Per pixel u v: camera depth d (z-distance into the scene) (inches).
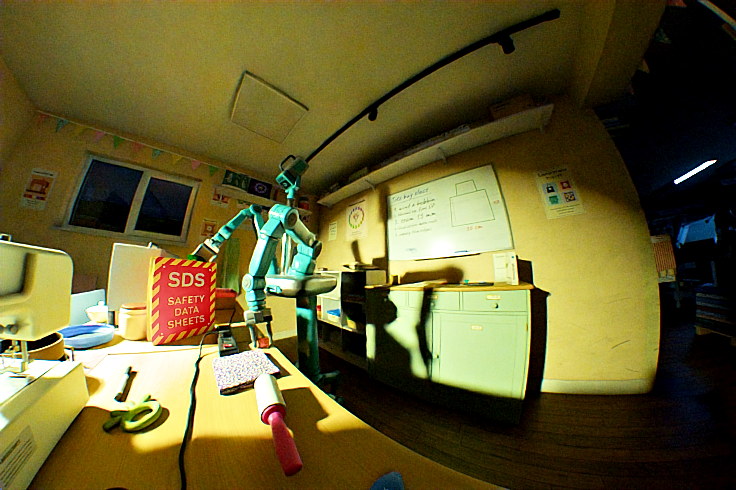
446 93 40.67
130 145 32.68
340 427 7.56
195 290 18.57
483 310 31.73
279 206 22.34
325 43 27.21
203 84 29.34
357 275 77.14
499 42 21.85
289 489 3.29
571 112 26.69
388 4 18.66
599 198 23.53
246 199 74.40
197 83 28.27
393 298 48.59
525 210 38.26
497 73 30.12
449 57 28.98
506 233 41.37
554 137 31.54
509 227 40.81
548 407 20.12
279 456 4.42
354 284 74.71
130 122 28.05
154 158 40.96
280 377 12.54
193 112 36.95
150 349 10.25
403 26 23.24
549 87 27.86
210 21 15.11
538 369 28.46
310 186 102.96
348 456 5.47
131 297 13.20
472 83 35.40
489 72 30.58
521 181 39.28
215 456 3.76
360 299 62.46
